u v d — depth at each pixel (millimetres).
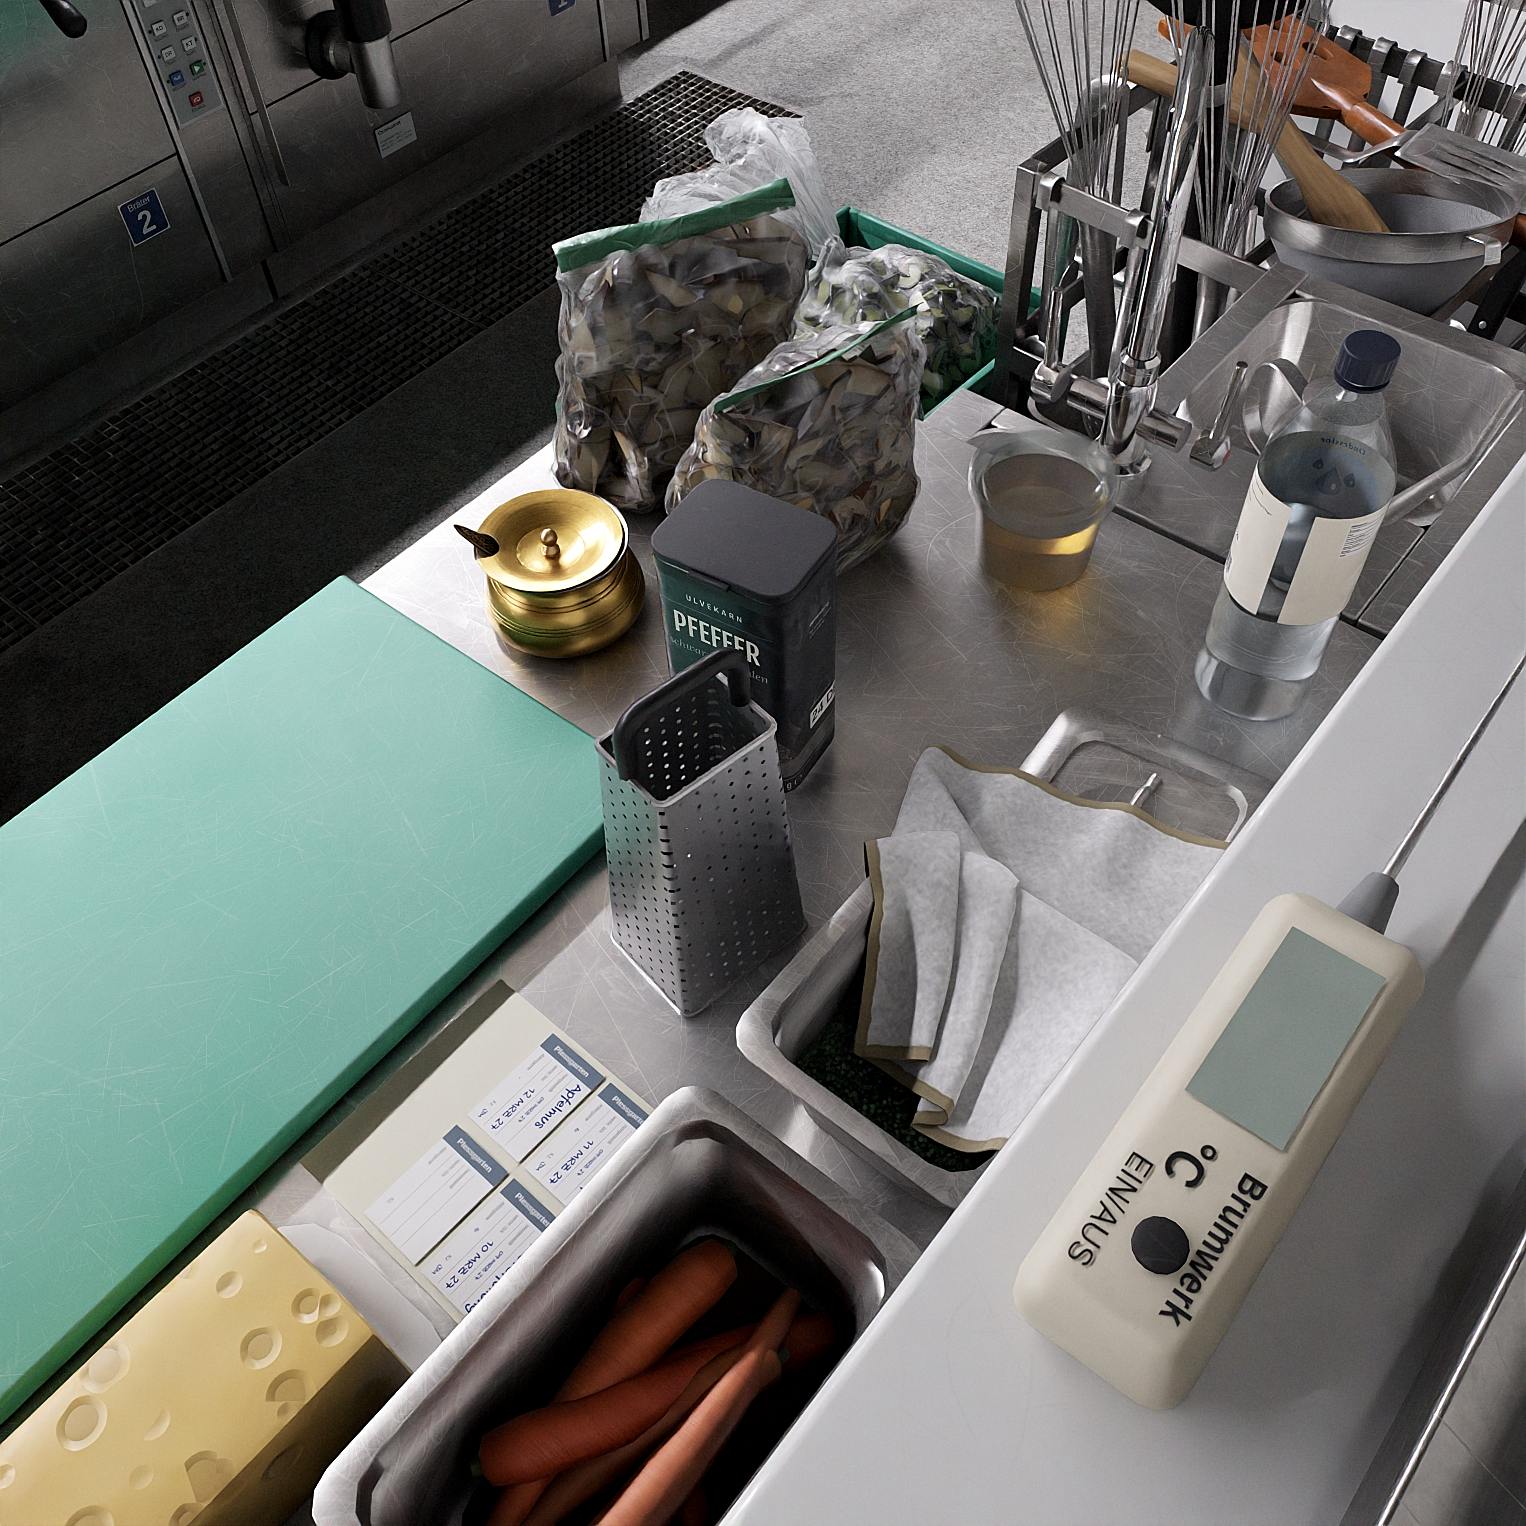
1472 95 1663
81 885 921
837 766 989
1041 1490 270
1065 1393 280
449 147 2854
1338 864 353
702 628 876
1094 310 1670
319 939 891
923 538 1124
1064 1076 321
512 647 1067
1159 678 1028
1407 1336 284
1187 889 891
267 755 982
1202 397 1261
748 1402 698
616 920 883
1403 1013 310
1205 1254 275
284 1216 806
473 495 2458
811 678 907
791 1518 268
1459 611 403
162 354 2690
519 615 1026
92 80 2238
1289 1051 300
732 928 845
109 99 2273
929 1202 784
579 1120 833
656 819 736
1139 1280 273
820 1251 731
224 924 900
